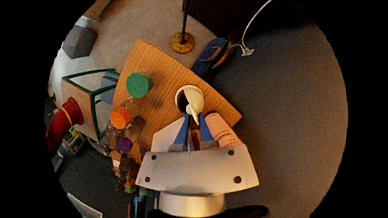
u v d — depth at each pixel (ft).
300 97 0.434
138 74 0.259
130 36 1.574
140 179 0.190
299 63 0.443
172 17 1.570
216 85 2.100
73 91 0.443
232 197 0.564
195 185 0.170
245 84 1.225
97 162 2.662
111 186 2.384
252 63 1.261
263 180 0.459
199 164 0.217
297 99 0.463
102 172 2.537
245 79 1.271
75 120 0.556
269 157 0.531
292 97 0.518
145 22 1.447
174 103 0.717
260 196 0.386
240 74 1.451
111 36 1.259
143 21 1.400
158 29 1.730
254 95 0.988
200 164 0.217
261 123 0.757
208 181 0.173
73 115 0.500
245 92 1.157
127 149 0.444
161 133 0.767
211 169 0.198
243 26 1.942
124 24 1.203
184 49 2.243
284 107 0.579
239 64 1.633
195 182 0.177
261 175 0.501
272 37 0.920
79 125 0.747
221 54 1.916
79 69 1.157
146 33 1.701
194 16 1.595
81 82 1.505
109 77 1.652
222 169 0.192
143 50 0.441
